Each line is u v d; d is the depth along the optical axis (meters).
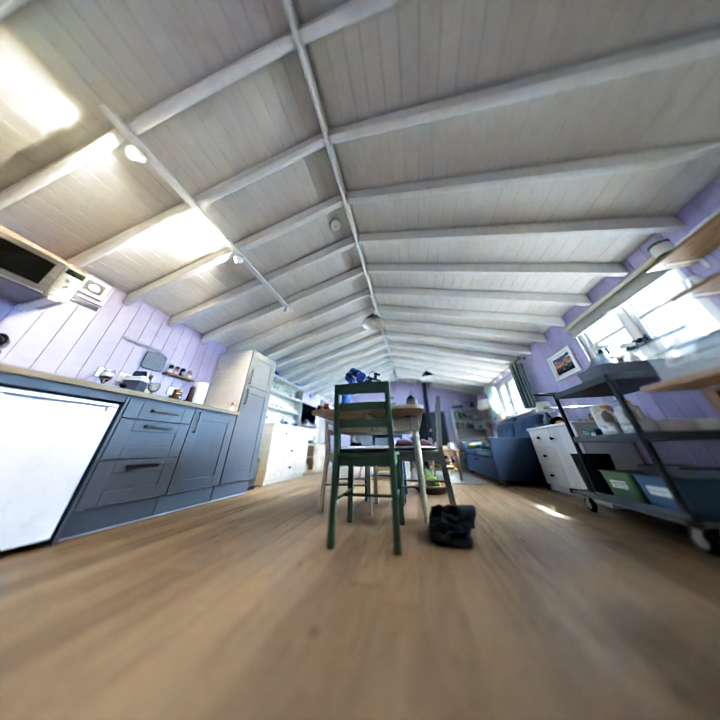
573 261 1.817
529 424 3.053
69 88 1.056
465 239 1.780
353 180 1.700
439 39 1.019
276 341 3.260
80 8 0.911
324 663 0.485
